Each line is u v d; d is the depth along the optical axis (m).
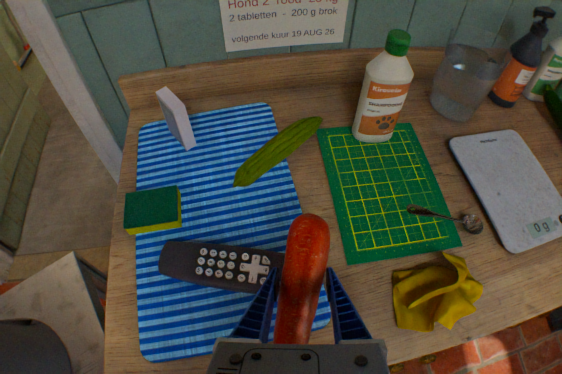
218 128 0.553
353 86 0.620
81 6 0.421
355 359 0.135
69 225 1.397
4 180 1.258
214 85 0.579
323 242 0.275
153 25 0.479
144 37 0.492
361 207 0.468
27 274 1.254
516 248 0.412
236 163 0.512
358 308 0.391
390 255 0.427
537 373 1.027
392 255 0.427
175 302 0.392
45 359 0.437
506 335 1.124
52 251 1.324
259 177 0.483
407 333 0.372
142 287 0.401
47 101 1.897
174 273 0.393
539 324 1.135
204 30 0.505
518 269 0.412
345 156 0.520
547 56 0.536
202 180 0.494
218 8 0.477
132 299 0.394
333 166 0.509
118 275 0.411
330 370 0.131
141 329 0.371
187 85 0.567
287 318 0.248
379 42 0.575
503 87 0.570
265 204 0.471
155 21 0.473
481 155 0.505
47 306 0.537
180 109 0.457
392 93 0.445
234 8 0.477
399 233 0.445
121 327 0.373
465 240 0.440
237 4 0.473
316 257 0.266
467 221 0.451
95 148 0.677
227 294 0.399
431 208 0.467
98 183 1.530
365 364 0.132
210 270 0.391
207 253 0.405
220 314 0.385
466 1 0.518
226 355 0.143
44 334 0.478
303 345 0.150
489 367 1.061
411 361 1.095
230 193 0.481
